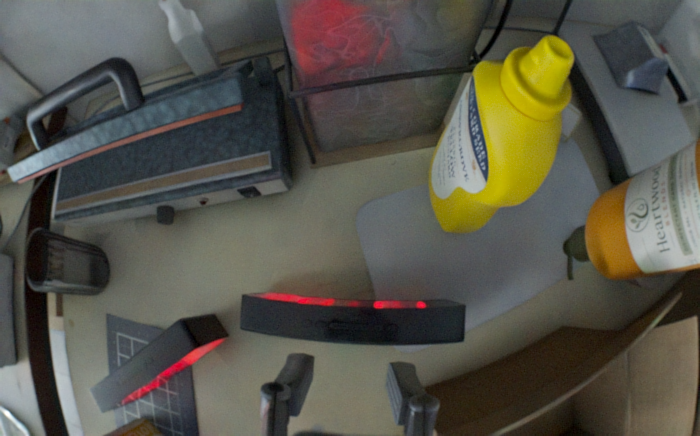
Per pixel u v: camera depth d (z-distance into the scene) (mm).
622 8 342
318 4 134
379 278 247
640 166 221
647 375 95
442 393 183
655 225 104
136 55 330
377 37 163
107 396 144
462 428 113
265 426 63
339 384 214
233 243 269
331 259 261
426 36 167
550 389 105
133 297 247
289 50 163
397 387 95
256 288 252
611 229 147
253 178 245
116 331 226
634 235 122
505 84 127
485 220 216
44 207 283
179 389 206
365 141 285
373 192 283
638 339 79
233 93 178
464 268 245
